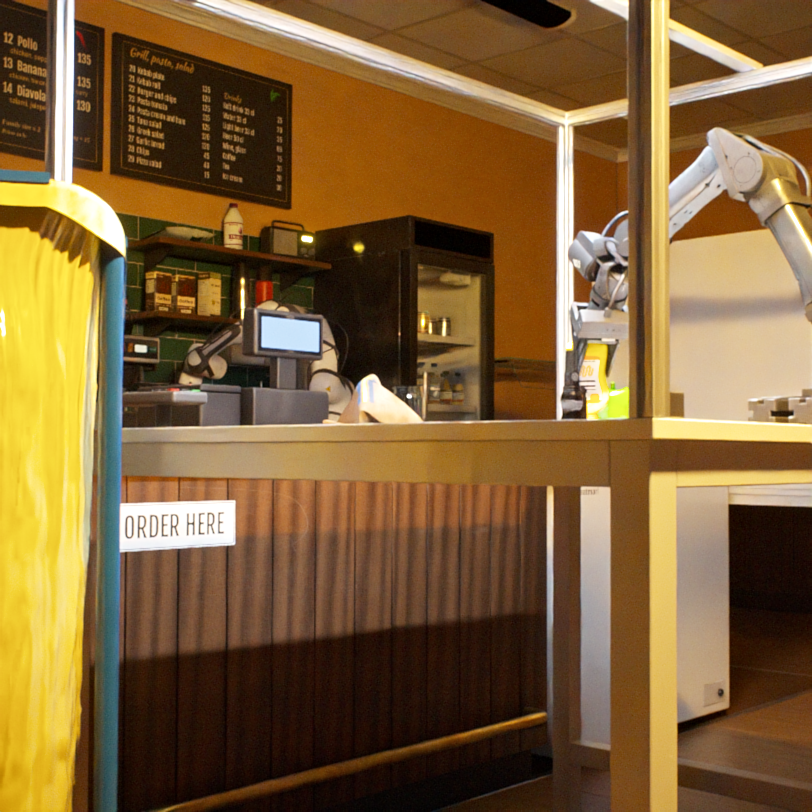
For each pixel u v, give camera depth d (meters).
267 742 2.629
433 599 3.031
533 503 3.339
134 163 5.163
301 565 2.711
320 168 6.009
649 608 1.198
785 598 7.080
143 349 4.725
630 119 1.217
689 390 4.451
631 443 1.217
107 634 1.455
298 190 5.899
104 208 1.440
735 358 4.332
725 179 1.865
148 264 5.206
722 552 4.147
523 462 1.307
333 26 5.653
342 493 2.809
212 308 5.297
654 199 1.197
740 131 7.340
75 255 1.444
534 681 3.326
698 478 1.267
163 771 2.430
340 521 2.802
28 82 4.806
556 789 2.872
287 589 2.680
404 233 5.529
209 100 5.462
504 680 3.231
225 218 5.418
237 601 2.577
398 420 2.020
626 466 1.220
